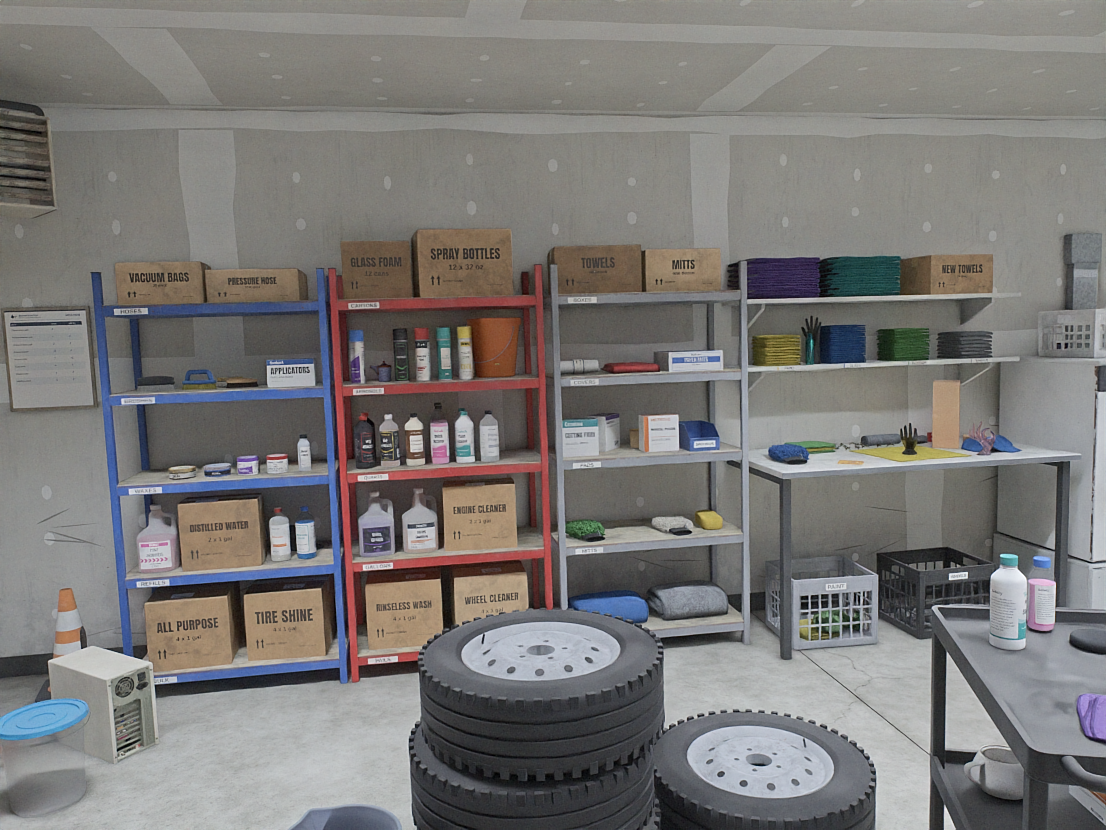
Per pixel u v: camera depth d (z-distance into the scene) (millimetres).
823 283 4221
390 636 3809
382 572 3946
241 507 3637
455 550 3825
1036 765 1287
